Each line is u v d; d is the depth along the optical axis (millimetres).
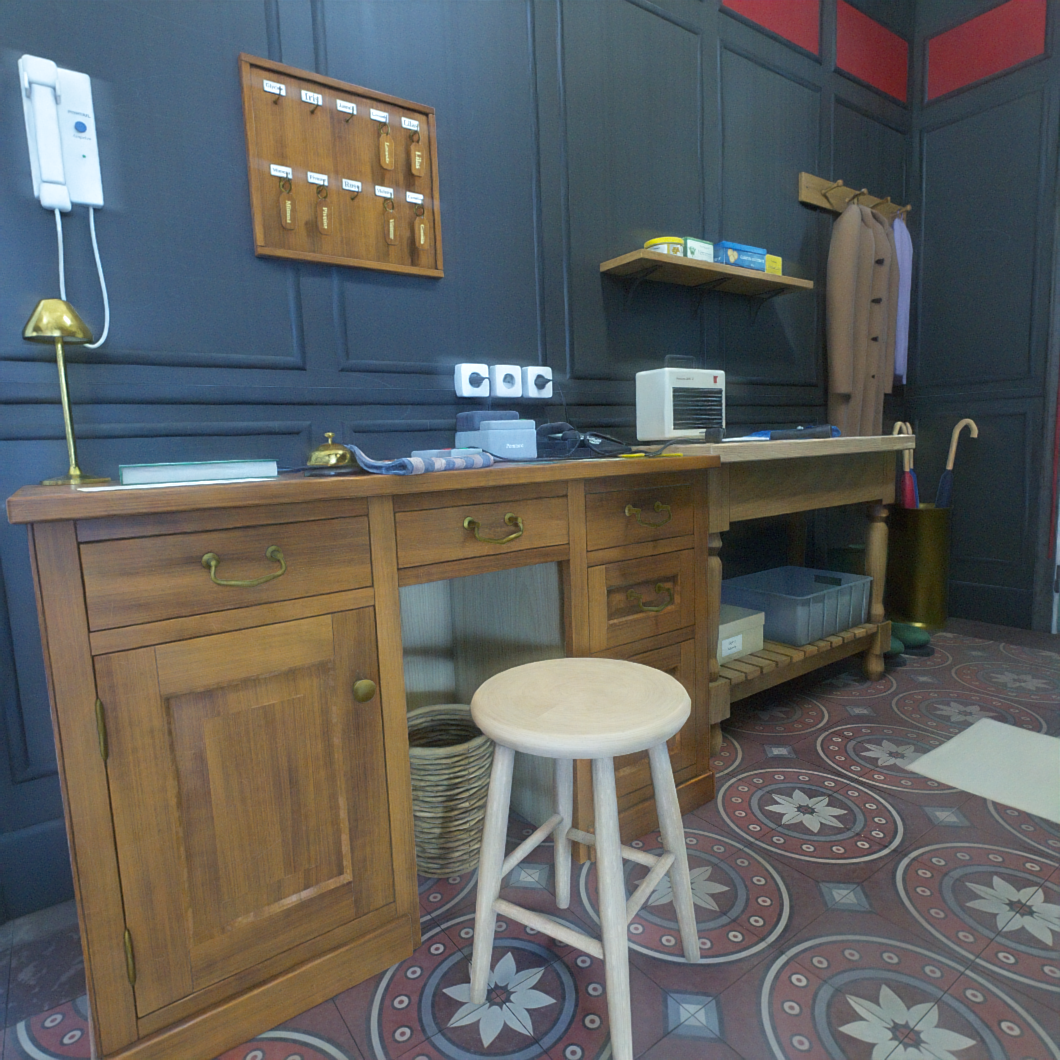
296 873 971
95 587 798
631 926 1129
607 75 1866
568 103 1796
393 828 1056
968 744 1720
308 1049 920
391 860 1065
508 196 1709
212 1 1290
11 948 1137
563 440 1477
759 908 1160
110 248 1224
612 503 1276
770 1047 896
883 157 2730
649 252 1781
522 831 1420
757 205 2288
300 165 1391
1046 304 2530
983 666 2291
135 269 1250
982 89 2625
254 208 1339
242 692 912
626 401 1993
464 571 1096
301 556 939
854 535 2823
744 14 2174
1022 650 2438
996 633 2651
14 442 1165
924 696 2053
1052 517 2571
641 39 1928
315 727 973
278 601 931
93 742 809
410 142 1527
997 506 2731
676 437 1755
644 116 1957
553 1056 895
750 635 1899
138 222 1247
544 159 1764
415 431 1607
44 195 1126
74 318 1072
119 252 1233
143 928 857
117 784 827
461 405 1675
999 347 2668
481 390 1666
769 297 2248
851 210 2461
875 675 2184
